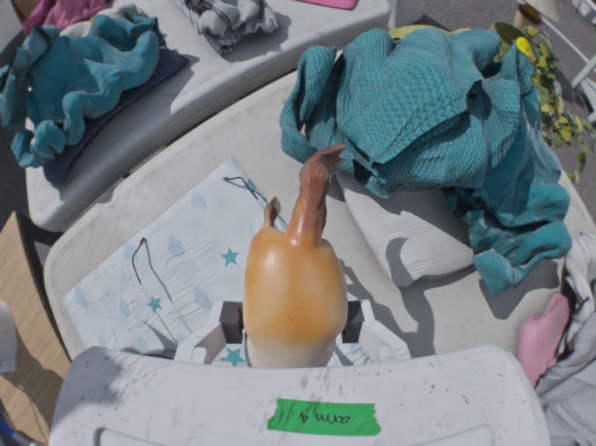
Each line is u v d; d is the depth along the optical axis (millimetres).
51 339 354
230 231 305
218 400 86
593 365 135
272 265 124
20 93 286
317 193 136
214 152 333
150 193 322
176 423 75
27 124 385
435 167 223
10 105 236
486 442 65
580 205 299
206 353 113
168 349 266
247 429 77
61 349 349
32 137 309
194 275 293
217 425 77
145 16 440
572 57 1251
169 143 1046
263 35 393
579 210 297
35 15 334
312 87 267
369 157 253
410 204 292
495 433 65
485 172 209
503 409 73
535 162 248
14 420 286
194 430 74
